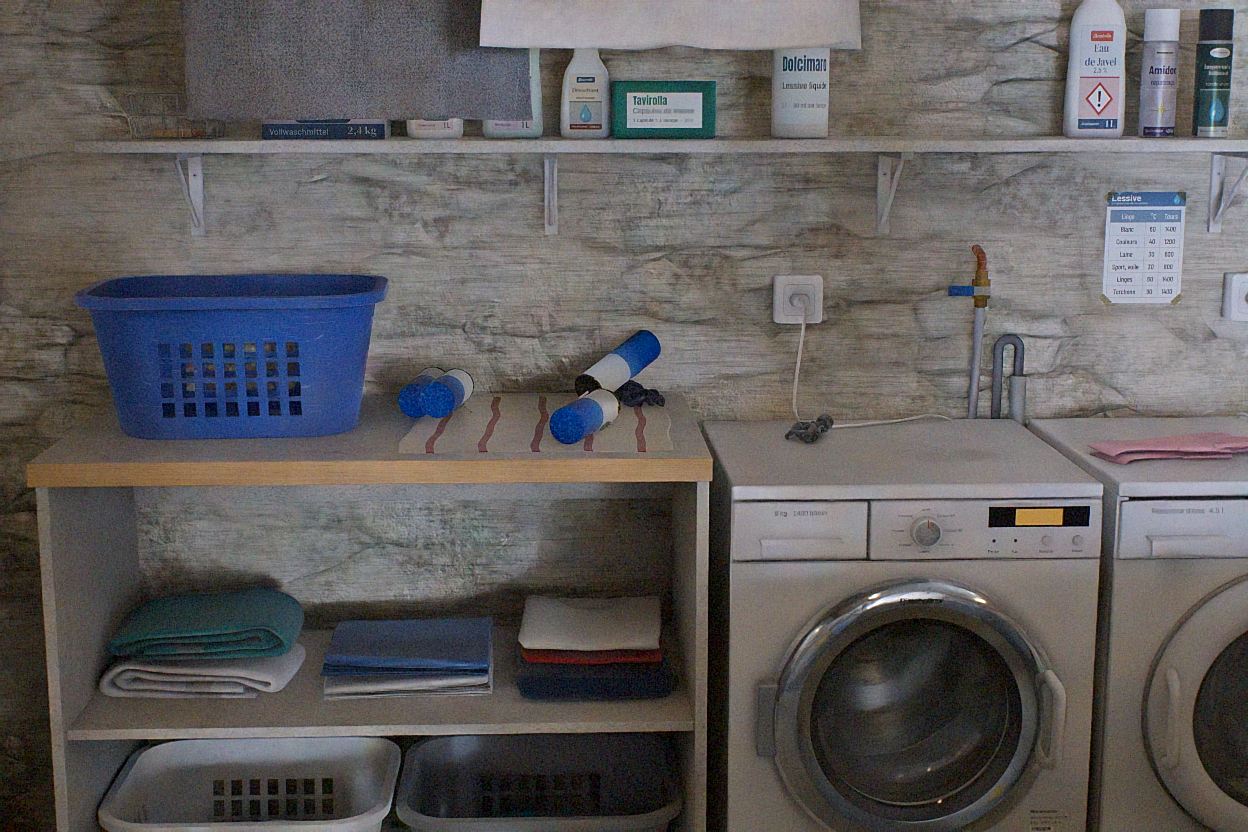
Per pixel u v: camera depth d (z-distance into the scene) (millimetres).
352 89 2438
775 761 2874
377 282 3024
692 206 3288
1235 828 2881
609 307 3316
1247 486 2820
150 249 3260
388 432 2958
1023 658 2809
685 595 3056
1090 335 3365
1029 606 2844
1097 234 3330
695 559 2834
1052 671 2819
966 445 3102
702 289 3317
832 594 2826
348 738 3335
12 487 3331
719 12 2245
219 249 3266
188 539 3364
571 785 3356
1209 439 3053
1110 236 3328
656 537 3402
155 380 2855
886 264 3323
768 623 2830
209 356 3133
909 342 3353
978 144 3027
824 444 3110
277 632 2995
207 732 2861
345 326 2868
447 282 3295
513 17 2241
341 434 2941
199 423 2887
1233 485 2819
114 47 3191
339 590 3395
